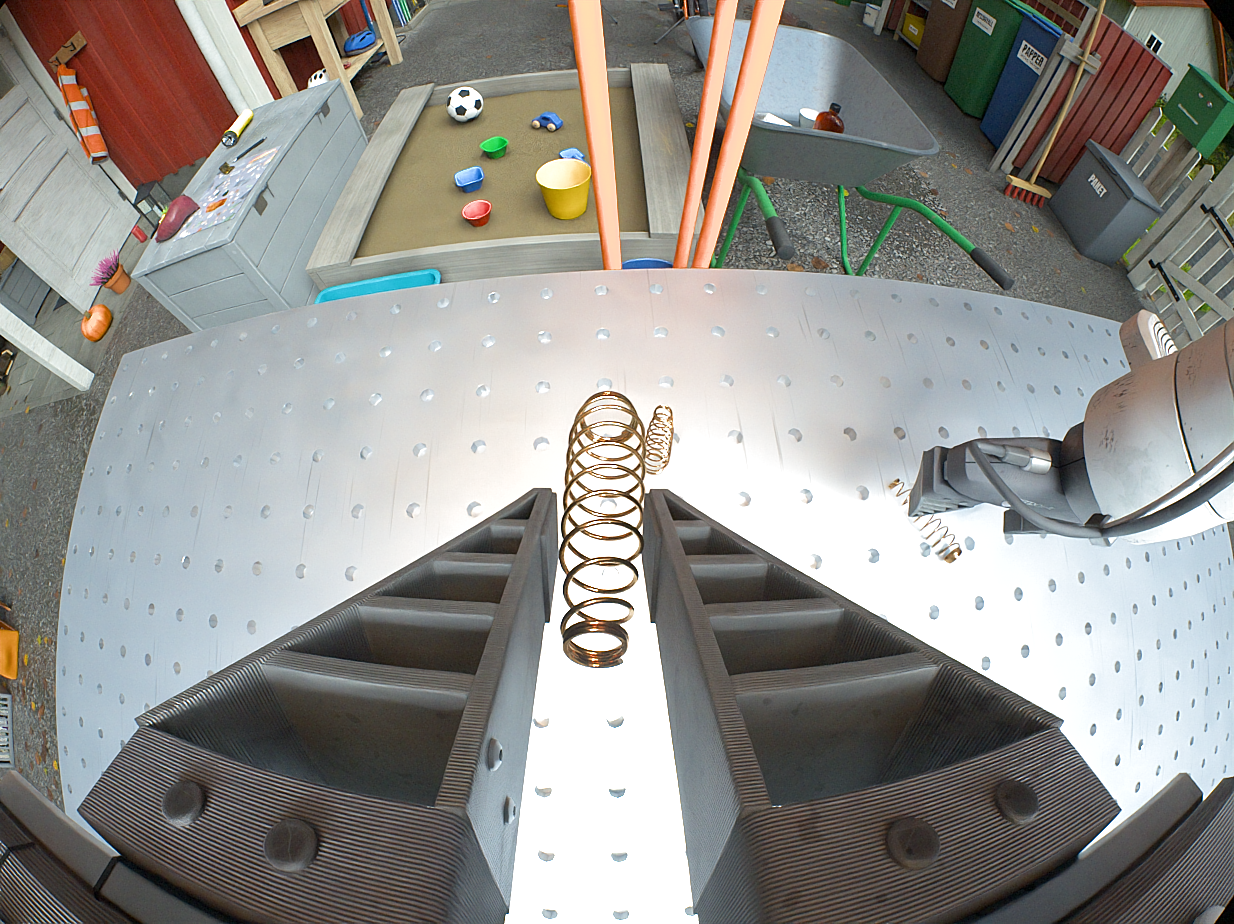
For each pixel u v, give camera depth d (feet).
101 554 1.116
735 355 1.280
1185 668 0.808
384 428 1.236
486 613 0.175
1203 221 2.898
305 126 3.617
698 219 3.856
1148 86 2.649
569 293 1.374
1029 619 0.973
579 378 1.266
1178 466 0.280
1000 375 1.247
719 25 1.292
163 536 1.138
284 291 3.849
